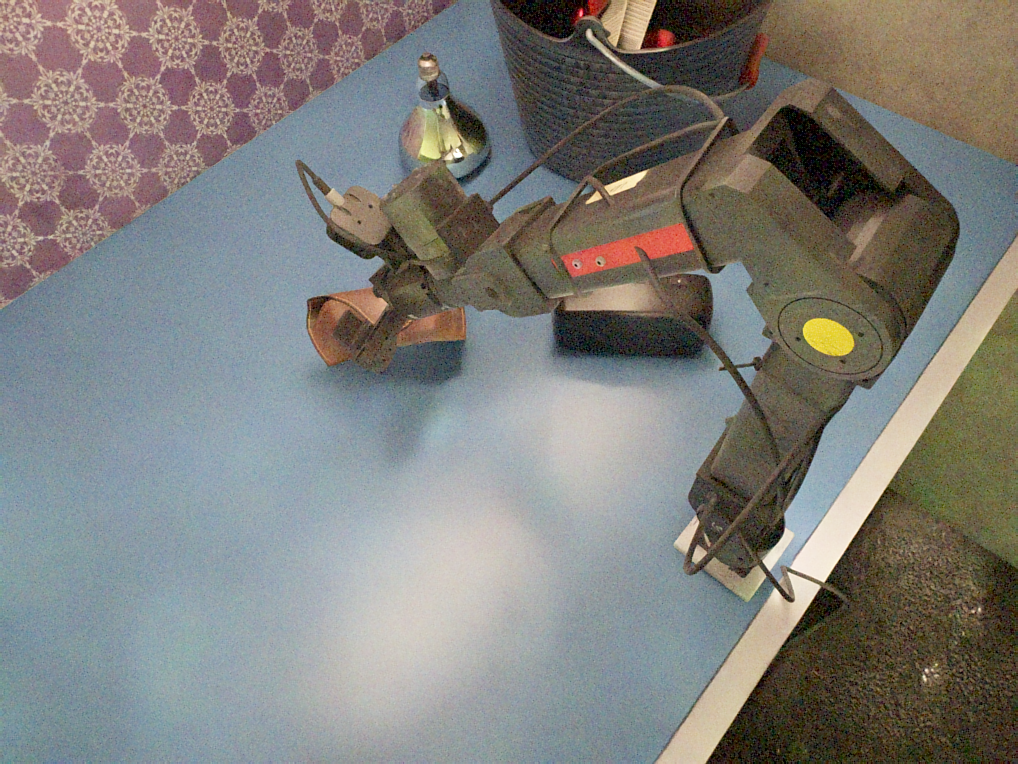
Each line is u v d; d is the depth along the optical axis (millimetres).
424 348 786
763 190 295
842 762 1348
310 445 729
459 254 530
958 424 1344
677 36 957
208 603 650
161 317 826
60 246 859
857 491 679
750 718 1394
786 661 1445
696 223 345
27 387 784
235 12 862
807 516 665
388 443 726
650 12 918
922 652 1442
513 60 789
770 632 616
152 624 642
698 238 352
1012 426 1260
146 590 659
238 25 875
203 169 951
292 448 729
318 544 674
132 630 640
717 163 334
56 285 860
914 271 309
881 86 1002
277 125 995
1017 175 878
